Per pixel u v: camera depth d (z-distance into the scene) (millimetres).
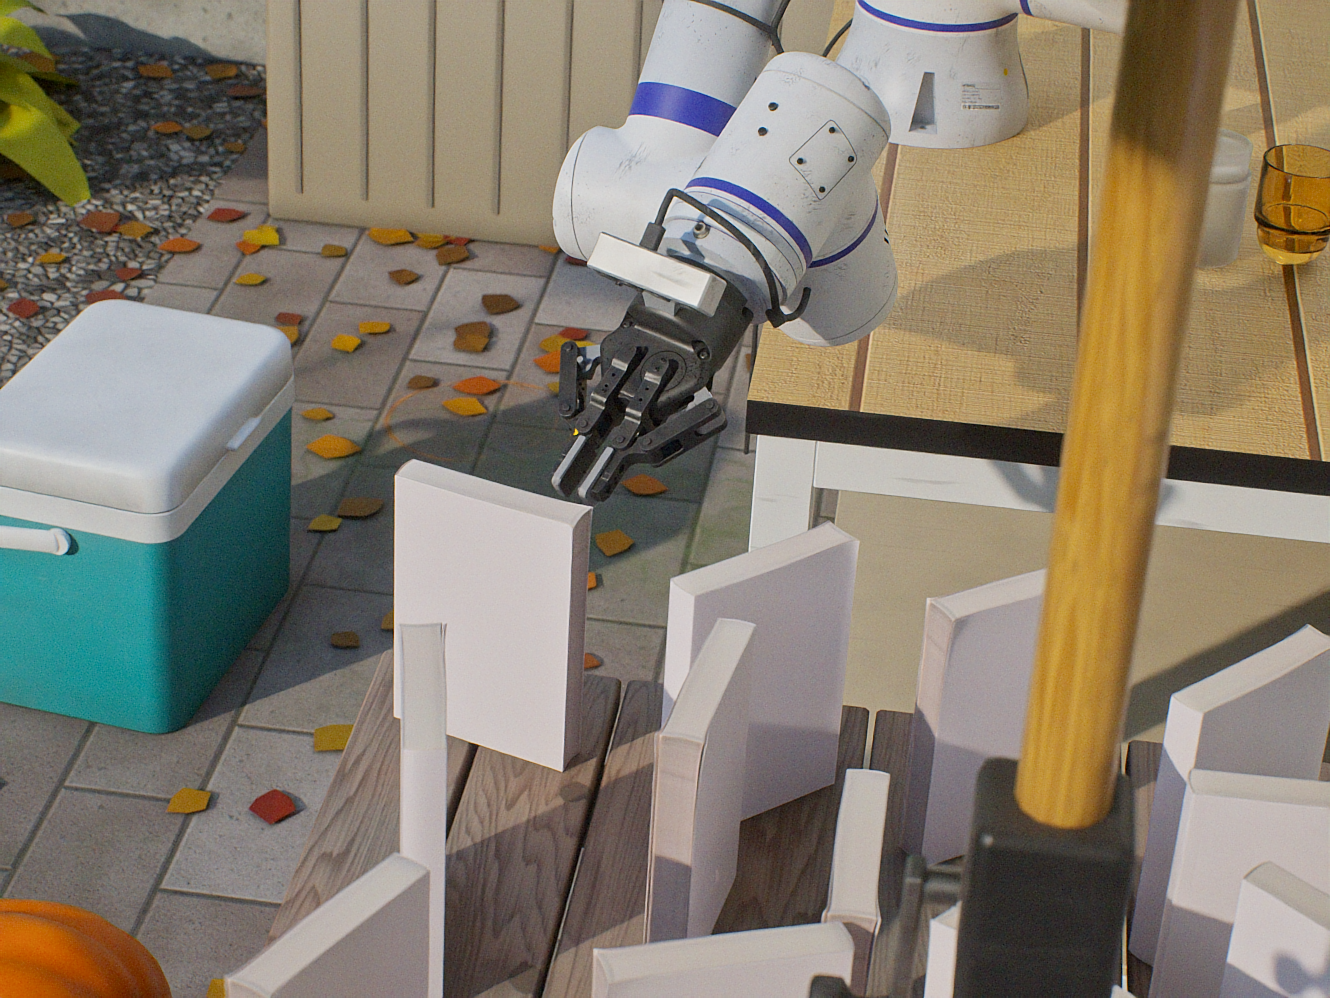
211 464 3073
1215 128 971
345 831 1806
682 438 1864
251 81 4777
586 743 1903
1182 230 985
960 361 2345
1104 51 2974
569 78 4128
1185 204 980
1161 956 1630
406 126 4201
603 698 1950
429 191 4245
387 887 1460
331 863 1778
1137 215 983
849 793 1551
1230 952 1527
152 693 3112
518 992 1681
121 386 3123
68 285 4085
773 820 1840
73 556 3044
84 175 4352
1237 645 2976
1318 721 1727
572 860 1797
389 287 4131
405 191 4254
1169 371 1016
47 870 2927
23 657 3136
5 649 3138
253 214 4322
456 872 1776
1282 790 1574
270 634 3328
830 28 2991
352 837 1801
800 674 1808
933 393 2294
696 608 1722
